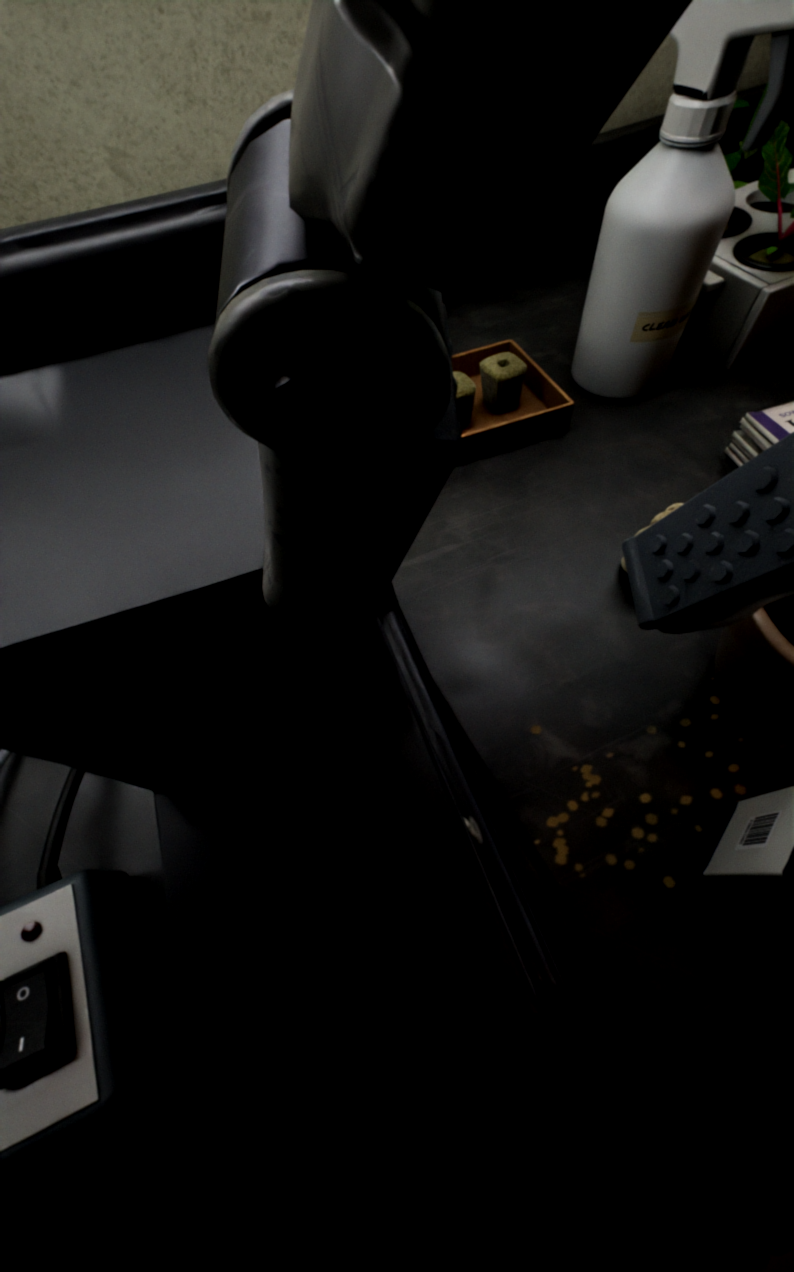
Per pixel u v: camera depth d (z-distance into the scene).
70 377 0.127
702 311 0.426
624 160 0.465
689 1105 0.204
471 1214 0.193
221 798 0.165
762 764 0.267
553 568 0.339
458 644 0.315
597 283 0.359
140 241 0.124
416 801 0.159
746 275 0.386
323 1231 0.193
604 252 0.342
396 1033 0.131
